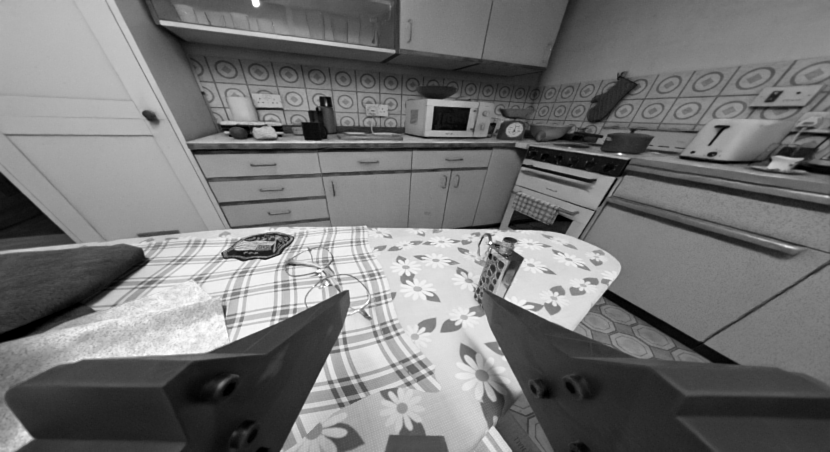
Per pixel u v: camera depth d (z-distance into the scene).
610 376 0.051
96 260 0.204
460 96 1.680
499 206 1.893
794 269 0.719
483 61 1.438
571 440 0.063
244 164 1.137
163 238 0.289
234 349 0.066
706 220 0.869
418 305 0.200
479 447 0.118
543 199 1.434
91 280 0.190
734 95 1.100
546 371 0.071
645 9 1.313
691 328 0.957
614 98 1.486
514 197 1.640
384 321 0.183
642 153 1.184
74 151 0.941
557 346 0.067
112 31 0.794
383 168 1.380
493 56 1.440
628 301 1.217
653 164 0.949
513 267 0.160
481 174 1.641
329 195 1.371
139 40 0.850
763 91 1.013
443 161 1.482
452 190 1.642
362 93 1.590
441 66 1.574
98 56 0.821
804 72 0.940
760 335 0.802
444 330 0.178
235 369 0.054
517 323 0.085
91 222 1.100
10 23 0.728
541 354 0.073
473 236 0.321
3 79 0.785
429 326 0.181
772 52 0.997
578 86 1.690
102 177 1.017
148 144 1.001
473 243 0.303
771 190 0.708
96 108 0.887
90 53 0.811
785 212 0.713
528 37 1.440
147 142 0.996
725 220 0.822
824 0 0.883
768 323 0.782
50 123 0.872
